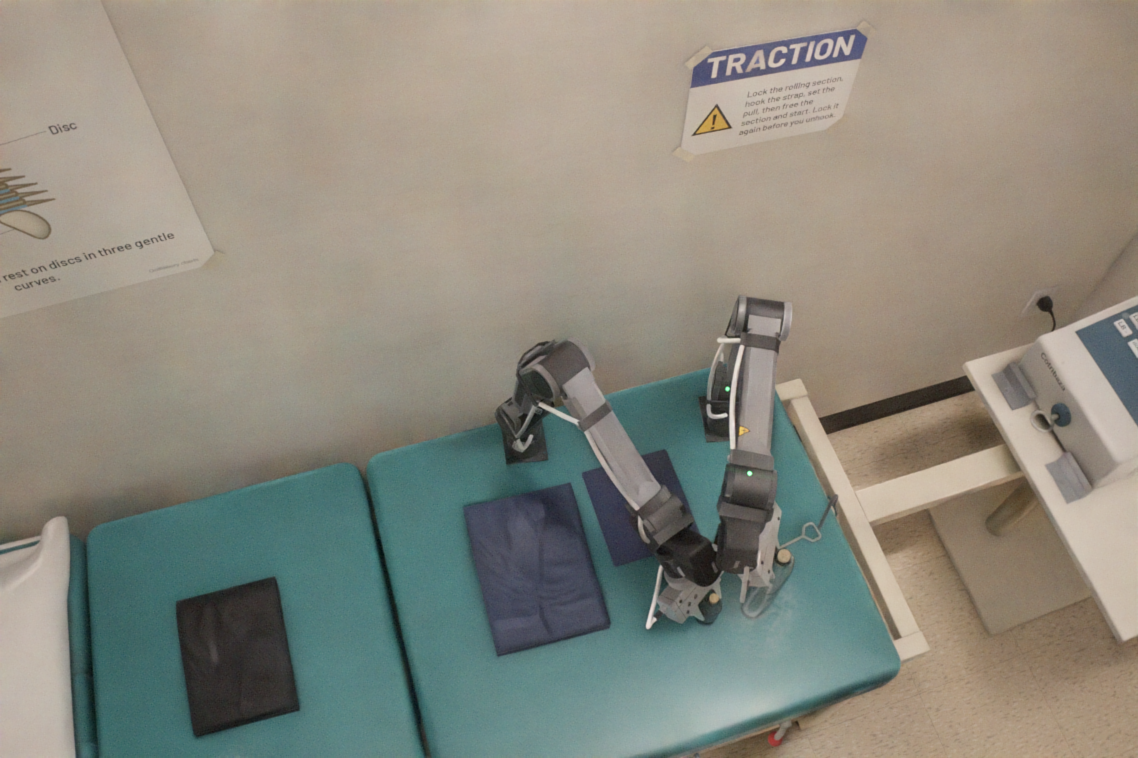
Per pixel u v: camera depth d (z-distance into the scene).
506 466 1.727
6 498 1.623
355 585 1.603
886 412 2.531
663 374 1.970
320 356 1.560
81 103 1.005
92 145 1.058
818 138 1.463
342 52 1.069
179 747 1.446
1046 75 1.487
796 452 1.748
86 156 1.068
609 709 1.492
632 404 1.800
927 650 1.641
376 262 1.405
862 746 2.074
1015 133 1.605
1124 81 1.564
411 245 1.397
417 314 1.544
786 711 1.496
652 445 1.751
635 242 1.556
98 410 1.493
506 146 1.283
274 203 1.238
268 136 1.140
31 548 1.623
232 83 1.056
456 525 1.663
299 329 1.482
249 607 1.539
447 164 1.278
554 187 1.383
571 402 1.359
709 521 1.669
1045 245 2.001
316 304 1.443
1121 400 1.650
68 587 1.590
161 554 1.624
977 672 2.162
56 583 1.531
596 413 1.363
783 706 1.497
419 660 1.536
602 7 1.127
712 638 1.555
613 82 1.239
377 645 1.548
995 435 2.511
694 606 1.481
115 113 1.032
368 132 1.186
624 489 1.400
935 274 1.960
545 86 1.211
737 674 1.523
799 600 1.590
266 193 1.219
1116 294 2.210
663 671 1.525
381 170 1.249
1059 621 2.227
